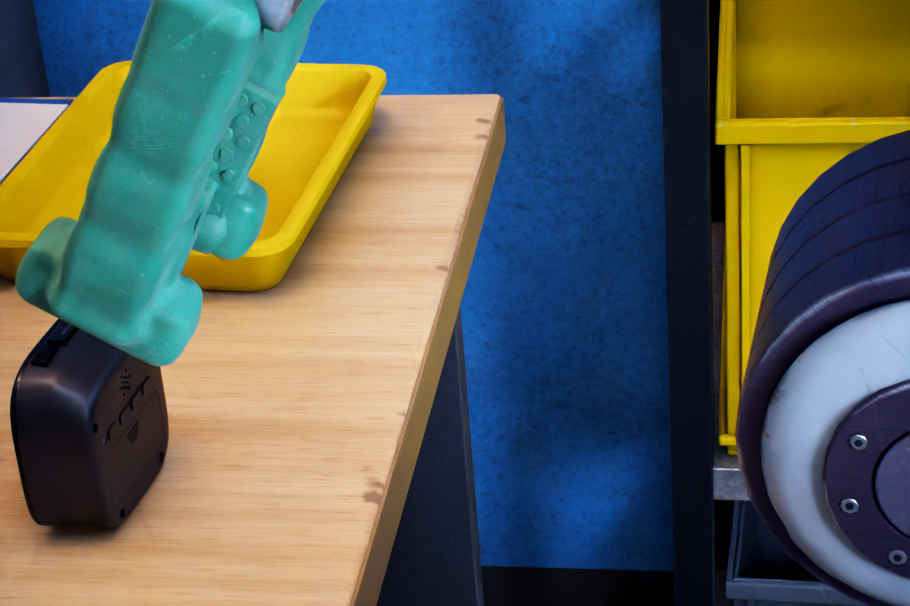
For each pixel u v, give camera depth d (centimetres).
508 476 210.6
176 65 37.3
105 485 81.4
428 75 190.1
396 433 88.1
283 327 96.3
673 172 143.0
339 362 93.3
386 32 188.6
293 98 115.1
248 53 37.0
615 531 212.1
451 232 103.2
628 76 187.4
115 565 81.3
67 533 83.4
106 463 81.3
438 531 129.2
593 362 202.6
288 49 44.8
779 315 39.8
